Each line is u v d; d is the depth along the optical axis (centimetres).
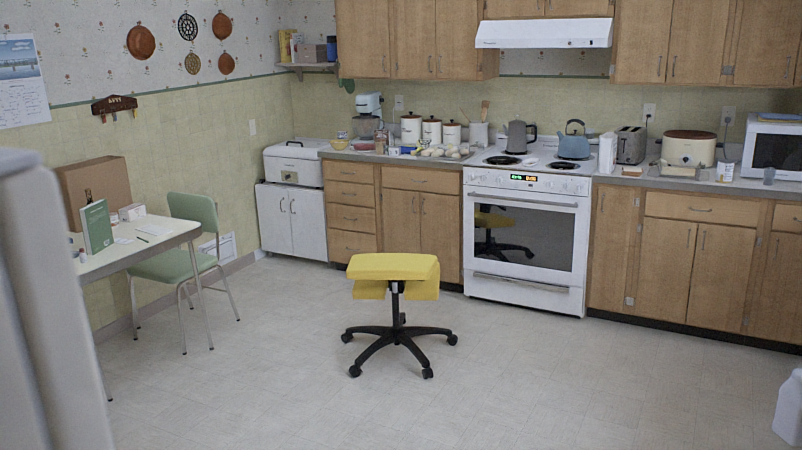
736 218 314.6
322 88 479.9
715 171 339.6
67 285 60.5
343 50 422.4
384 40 406.1
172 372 332.0
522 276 377.1
